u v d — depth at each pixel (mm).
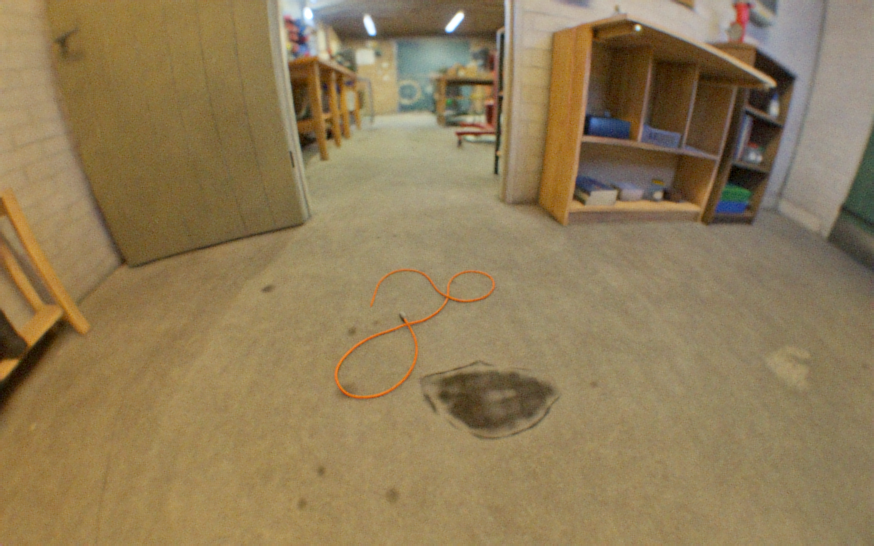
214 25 632
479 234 1047
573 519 316
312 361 576
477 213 1211
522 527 317
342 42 6456
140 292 777
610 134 935
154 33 546
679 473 338
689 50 642
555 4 821
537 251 942
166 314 685
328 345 616
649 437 404
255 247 1019
